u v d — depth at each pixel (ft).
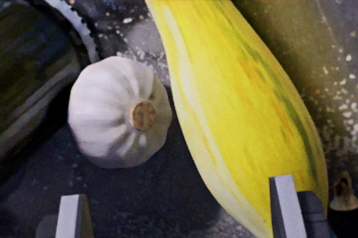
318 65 1.491
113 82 1.499
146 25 1.578
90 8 1.605
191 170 1.681
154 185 1.726
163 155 1.686
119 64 1.527
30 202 1.869
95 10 1.603
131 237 1.809
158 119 1.543
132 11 1.576
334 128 1.531
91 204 1.809
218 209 1.698
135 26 1.587
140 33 1.590
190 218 1.732
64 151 1.774
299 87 1.521
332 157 1.558
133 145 1.515
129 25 1.591
